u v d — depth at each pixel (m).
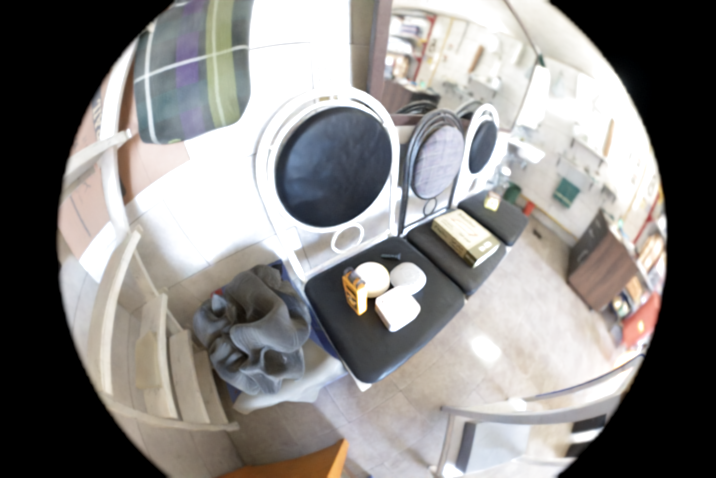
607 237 0.465
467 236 0.626
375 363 0.379
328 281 0.553
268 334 0.288
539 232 1.424
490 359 0.701
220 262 0.508
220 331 0.322
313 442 0.461
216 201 0.396
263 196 0.356
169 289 0.404
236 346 0.296
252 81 0.263
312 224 0.469
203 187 0.349
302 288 0.584
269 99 0.319
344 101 0.328
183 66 0.100
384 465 0.372
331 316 0.471
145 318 0.237
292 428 0.503
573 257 0.967
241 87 0.210
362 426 0.537
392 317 0.418
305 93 0.273
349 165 0.406
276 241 0.610
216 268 0.509
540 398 0.301
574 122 0.647
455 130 0.517
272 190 0.363
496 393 0.552
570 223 1.167
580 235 1.062
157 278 0.352
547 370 0.525
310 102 0.382
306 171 0.353
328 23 0.226
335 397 0.642
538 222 1.554
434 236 0.701
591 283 0.651
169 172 0.254
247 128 0.337
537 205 1.520
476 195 0.937
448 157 0.585
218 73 0.165
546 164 1.223
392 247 0.651
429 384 0.667
